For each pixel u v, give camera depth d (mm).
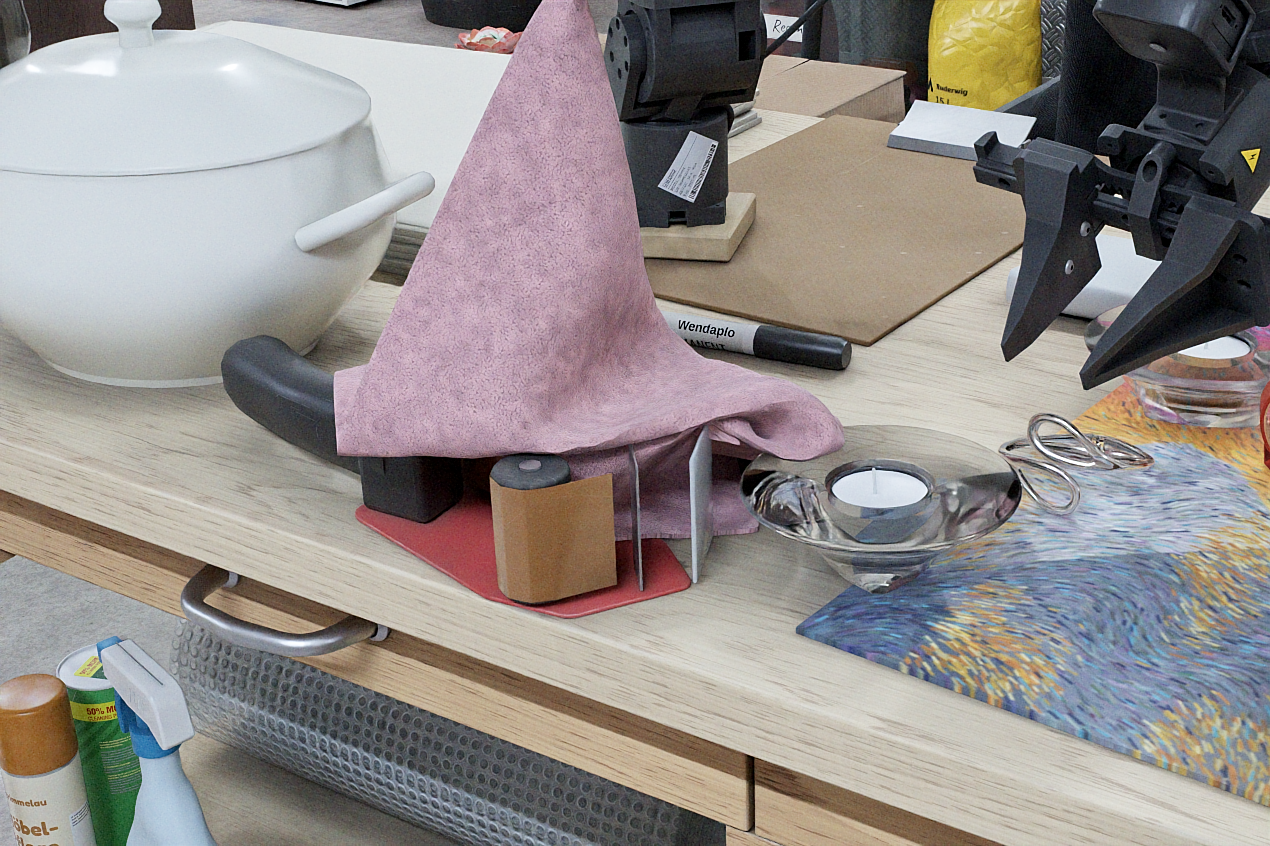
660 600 737
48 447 884
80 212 869
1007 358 749
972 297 1014
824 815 760
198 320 891
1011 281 987
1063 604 718
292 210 888
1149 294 725
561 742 831
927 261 1057
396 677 880
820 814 761
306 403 816
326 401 808
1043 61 4071
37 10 2816
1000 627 705
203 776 1605
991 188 1169
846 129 1296
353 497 827
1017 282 755
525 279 727
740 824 787
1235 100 750
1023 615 712
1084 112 1769
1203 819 601
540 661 737
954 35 3648
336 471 850
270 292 894
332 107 921
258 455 868
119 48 935
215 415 911
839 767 668
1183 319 752
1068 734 646
